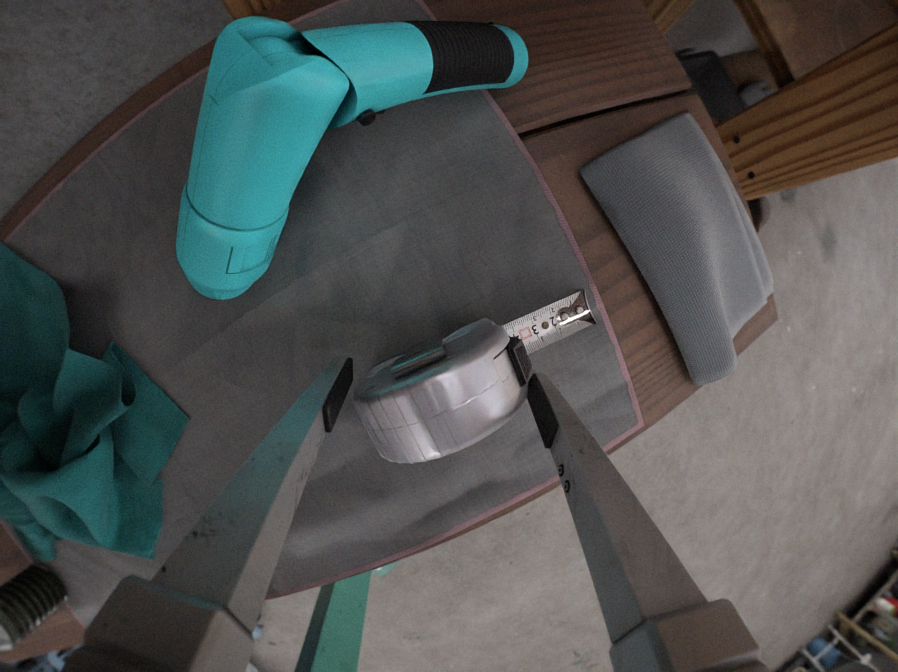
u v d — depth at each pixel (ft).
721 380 3.936
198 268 0.333
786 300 3.938
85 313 0.459
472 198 0.507
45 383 0.446
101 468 0.419
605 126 0.513
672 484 4.059
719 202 0.526
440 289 0.522
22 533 0.449
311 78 0.199
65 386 0.409
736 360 0.491
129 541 0.455
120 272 0.460
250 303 0.495
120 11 0.331
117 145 0.425
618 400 0.572
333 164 0.482
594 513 0.216
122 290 0.465
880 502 5.320
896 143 0.363
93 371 0.435
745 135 0.701
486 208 0.513
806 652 5.694
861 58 0.345
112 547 0.434
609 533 0.191
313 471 0.538
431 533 0.572
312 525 0.551
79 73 0.374
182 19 0.417
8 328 0.422
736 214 0.534
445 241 0.514
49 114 0.394
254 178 0.258
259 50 0.191
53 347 0.452
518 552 3.930
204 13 0.433
